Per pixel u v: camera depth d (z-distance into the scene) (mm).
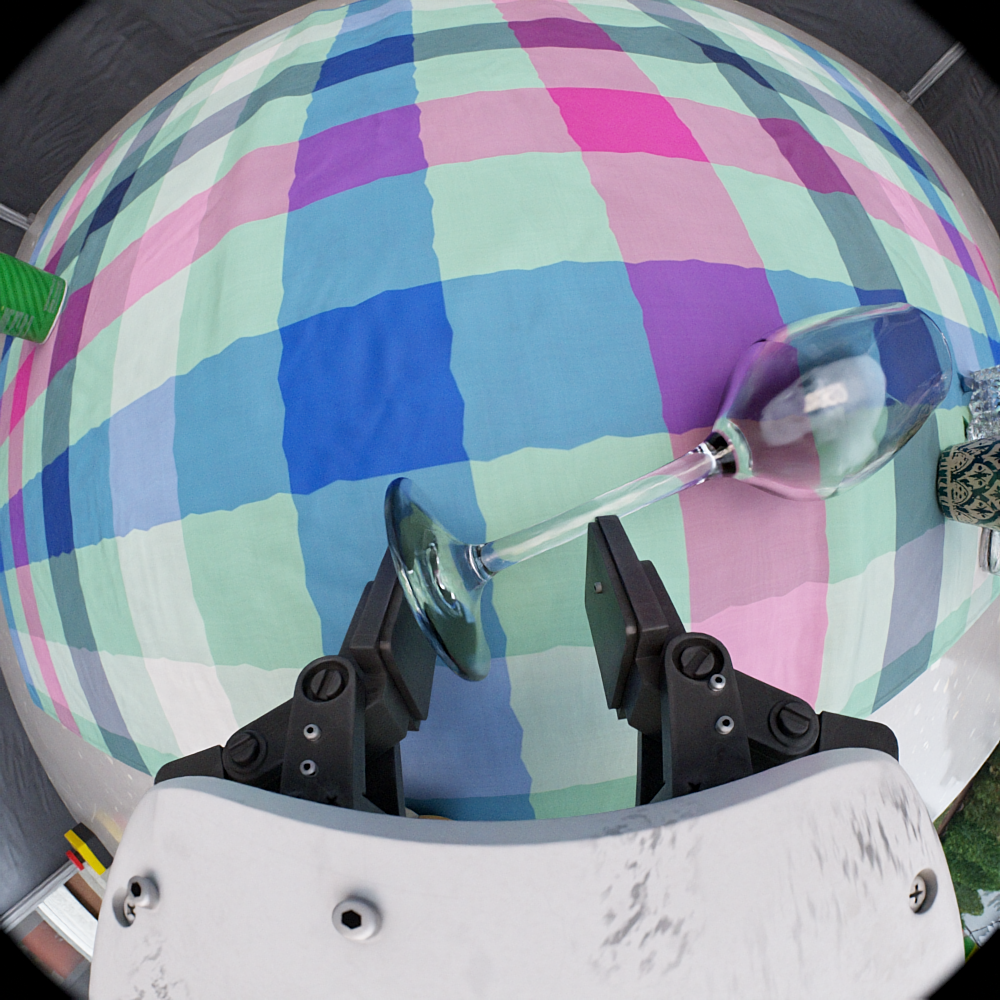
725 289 121
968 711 118
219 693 136
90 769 154
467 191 124
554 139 121
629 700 64
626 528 126
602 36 114
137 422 133
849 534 113
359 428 129
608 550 79
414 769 133
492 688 130
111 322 133
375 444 129
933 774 121
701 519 125
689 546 126
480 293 126
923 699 122
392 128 123
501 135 122
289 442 130
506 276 125
